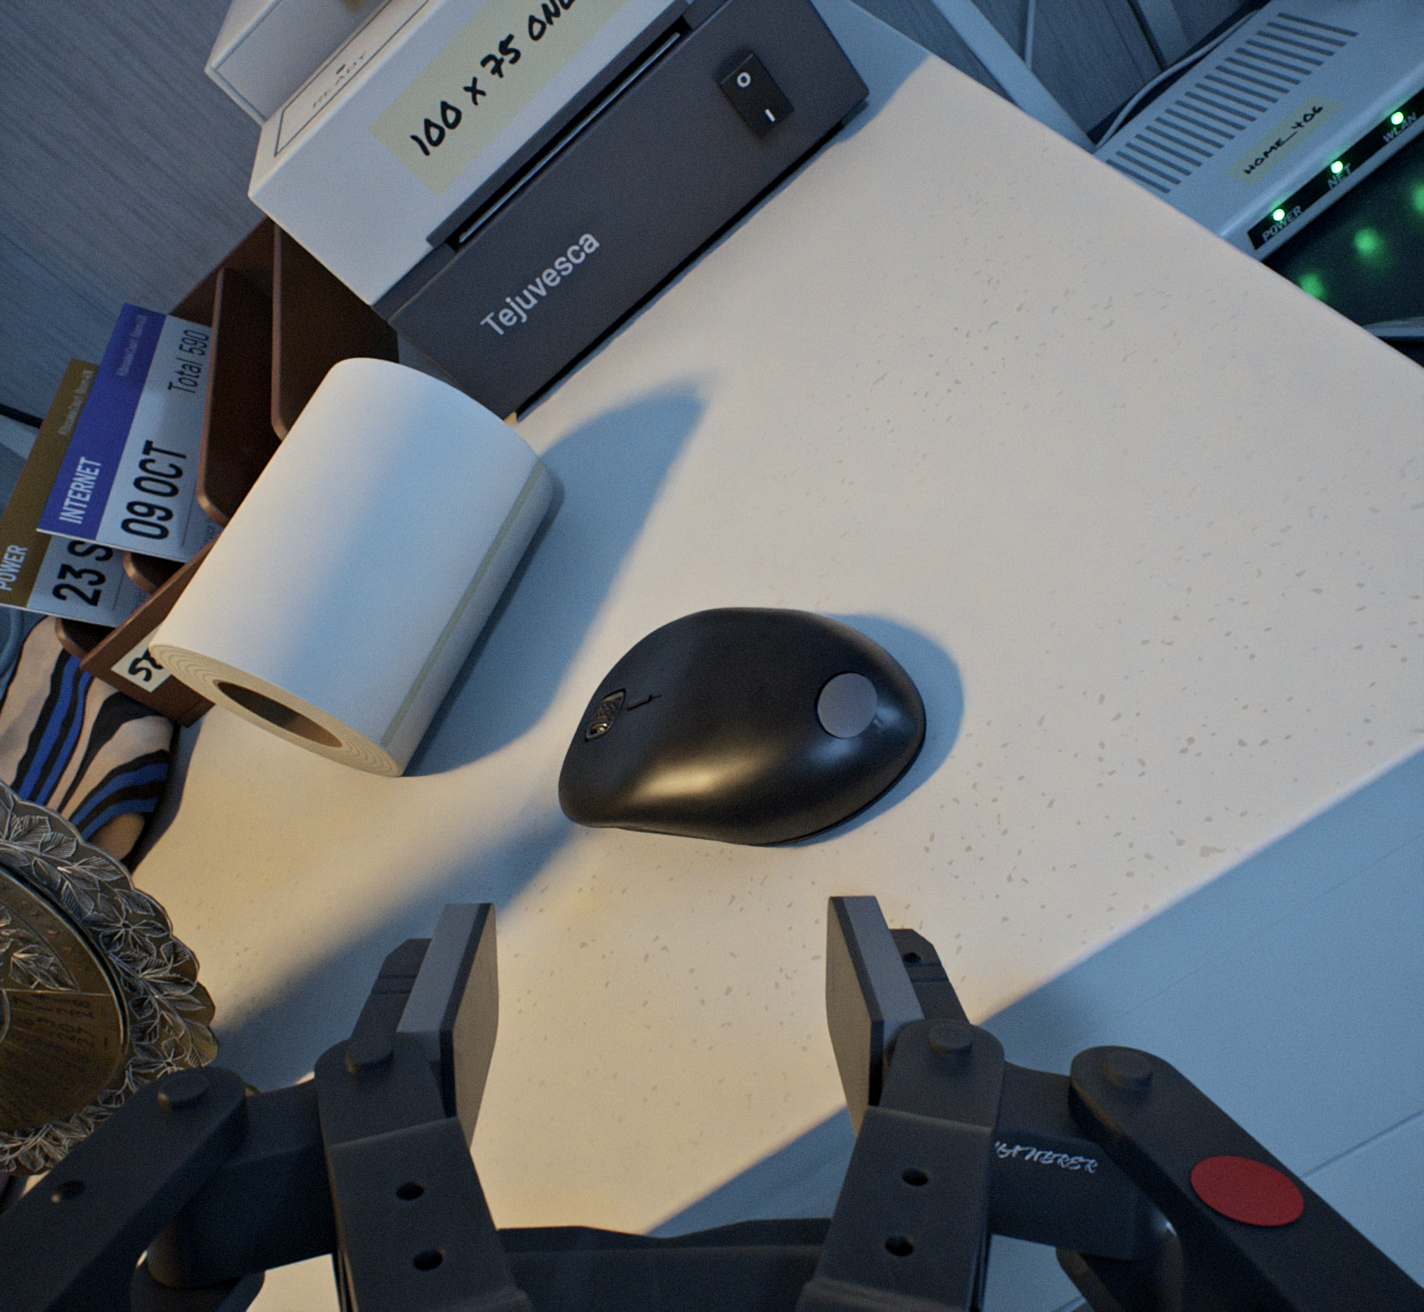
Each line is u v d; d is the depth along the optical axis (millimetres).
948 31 674
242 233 656
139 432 524
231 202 645
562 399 455
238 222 652
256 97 451
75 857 276
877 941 164
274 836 407
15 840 274
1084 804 221
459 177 406
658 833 286
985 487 283
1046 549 261
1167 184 569
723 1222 235
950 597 271
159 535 475
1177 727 218
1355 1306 101
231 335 560
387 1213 104
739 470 353
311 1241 131
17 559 486
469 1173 109
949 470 295
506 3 377
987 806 234
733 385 382
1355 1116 341
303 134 389
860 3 655
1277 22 585
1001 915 219
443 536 349
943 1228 103
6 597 467
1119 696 229
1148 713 223
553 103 398
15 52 582
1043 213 328
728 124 415
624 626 346
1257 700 211
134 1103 128
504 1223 253
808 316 376
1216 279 274
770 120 409
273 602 327
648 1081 249
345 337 553
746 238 432
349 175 398
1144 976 214
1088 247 308
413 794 367
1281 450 237
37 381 679
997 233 337
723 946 256
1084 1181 131
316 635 327
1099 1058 136
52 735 526
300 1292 279
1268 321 257
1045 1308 378
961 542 278
